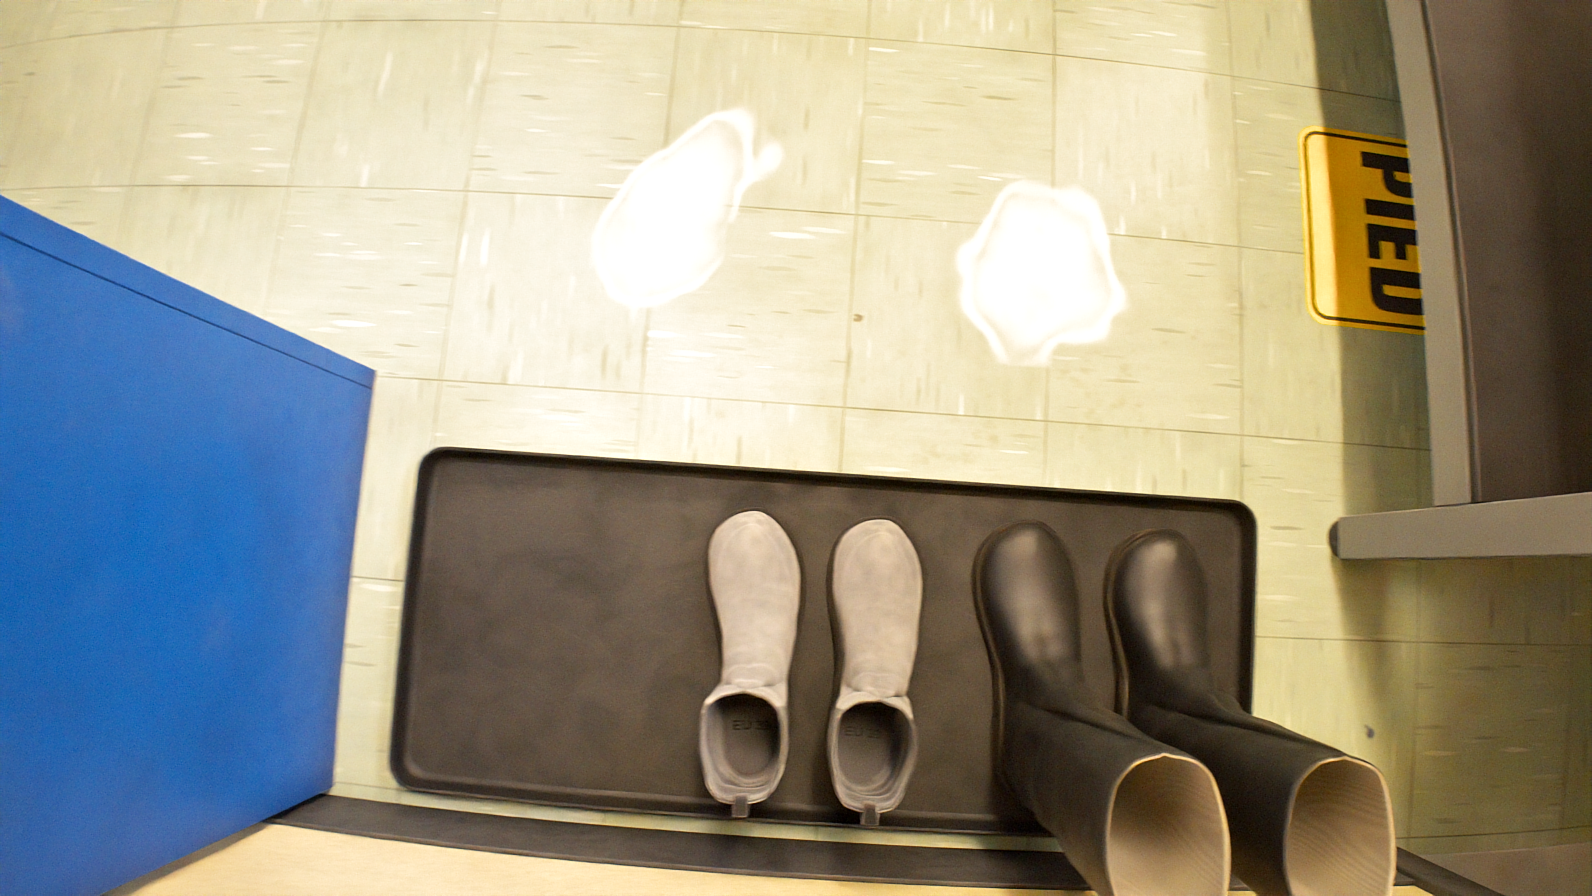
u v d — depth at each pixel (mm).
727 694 733
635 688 887
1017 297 952
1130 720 852
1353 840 574
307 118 964
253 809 726
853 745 850
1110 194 969
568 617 895
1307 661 908
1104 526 917
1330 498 931
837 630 879
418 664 886
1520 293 718
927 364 941
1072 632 838
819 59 983
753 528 859
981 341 945
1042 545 861
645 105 972
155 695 598
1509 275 720
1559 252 725
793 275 950
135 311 559
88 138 958
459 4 985
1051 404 938
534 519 907
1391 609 917
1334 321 956
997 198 966
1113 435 935
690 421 928
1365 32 1006
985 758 885
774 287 948
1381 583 920
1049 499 919
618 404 929
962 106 979
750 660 794
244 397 696
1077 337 946
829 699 890
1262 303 957
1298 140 984
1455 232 729
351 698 884
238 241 944
